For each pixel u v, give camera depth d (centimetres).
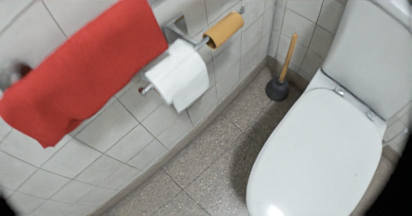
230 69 82.5
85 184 55.0
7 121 19.7
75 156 45.4
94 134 46.8
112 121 49.3
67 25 28.9
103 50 27.0
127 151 62.1
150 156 76.0
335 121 46.5
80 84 26.3
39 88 22.1
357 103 51.9
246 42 79.7
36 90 21.8
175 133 79.6
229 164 87.2
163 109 63.4
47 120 25.0
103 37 26.1
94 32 25.2
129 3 27.1
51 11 25.5
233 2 58.5
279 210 36.6
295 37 71.4
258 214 37.5
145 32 30.7
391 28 30.0
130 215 76.6
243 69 93.1
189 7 47.1
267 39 95.8
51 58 22.9
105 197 70.2
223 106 100.0
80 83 26.3
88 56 25.6
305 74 92.9
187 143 94.6
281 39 92.4
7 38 21.4
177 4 44.0
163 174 88.7
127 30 28.1
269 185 41.3
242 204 74.2
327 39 69.6
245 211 71.8
